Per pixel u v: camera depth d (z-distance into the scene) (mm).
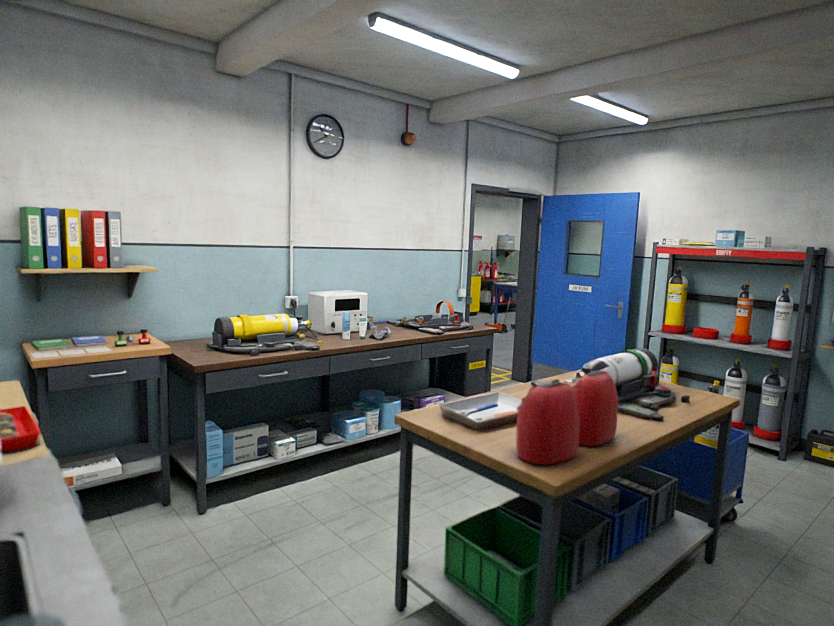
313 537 2839
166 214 3366
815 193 4197
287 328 3493
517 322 6138
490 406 2318
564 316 5671
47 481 1474
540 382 2702
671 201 5040
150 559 2597
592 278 5406
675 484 2755
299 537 2834
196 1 2784
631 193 5056
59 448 3139
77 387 2711
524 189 5662
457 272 5150
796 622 2328
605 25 2889
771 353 4141
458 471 3717
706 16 2730
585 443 1922
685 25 2850
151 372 2936
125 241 3233
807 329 4288
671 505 2775
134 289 3297
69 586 1049
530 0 2626
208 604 2300
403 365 4841
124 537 2773
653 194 5165
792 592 2532
